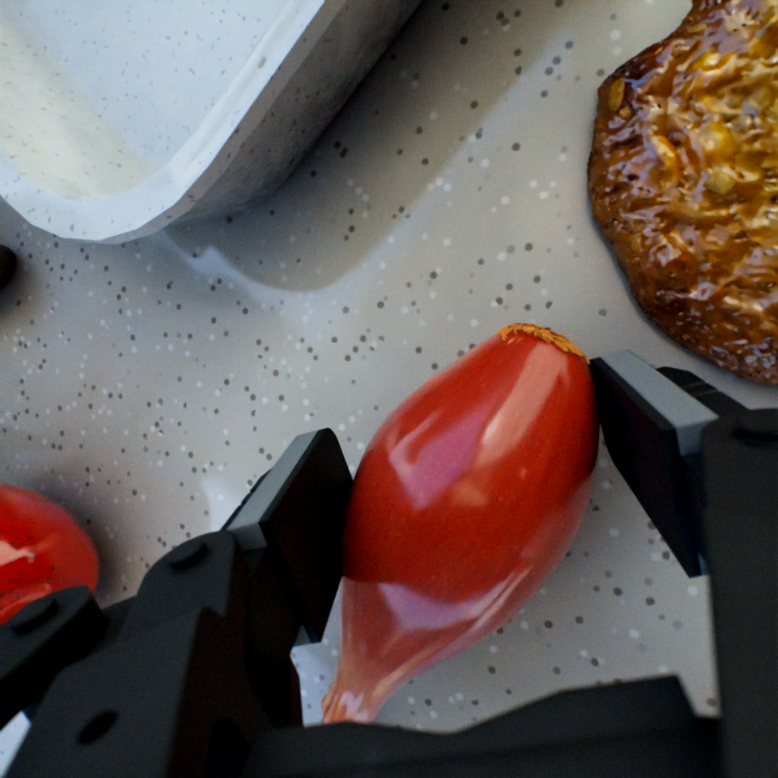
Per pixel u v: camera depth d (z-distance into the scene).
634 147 0.096
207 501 0.143
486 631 0.083
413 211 0.121
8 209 0.165
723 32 0.090
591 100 0.107
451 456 0.078
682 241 0.094
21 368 0.166
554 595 0.113
